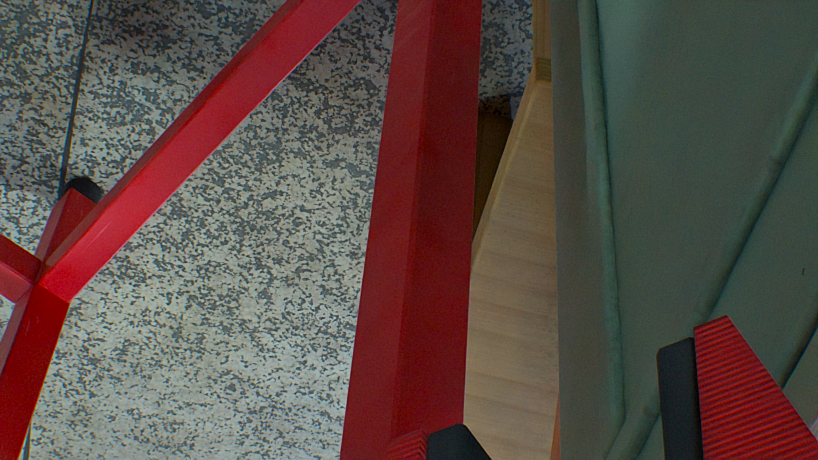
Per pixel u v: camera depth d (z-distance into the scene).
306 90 1.110
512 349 0.854
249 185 1.164
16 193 1.181
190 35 1.087
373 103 1.113
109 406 1.315
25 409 0.981
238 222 1.186
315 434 1.321
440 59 0.674
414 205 0.586
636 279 0.449
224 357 1.272
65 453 1.355
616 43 0.551
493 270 0.821
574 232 0.547
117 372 1.290
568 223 0.560
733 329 0.065
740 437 0.059
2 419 0.962
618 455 0.408
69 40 1.094
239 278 1.220
